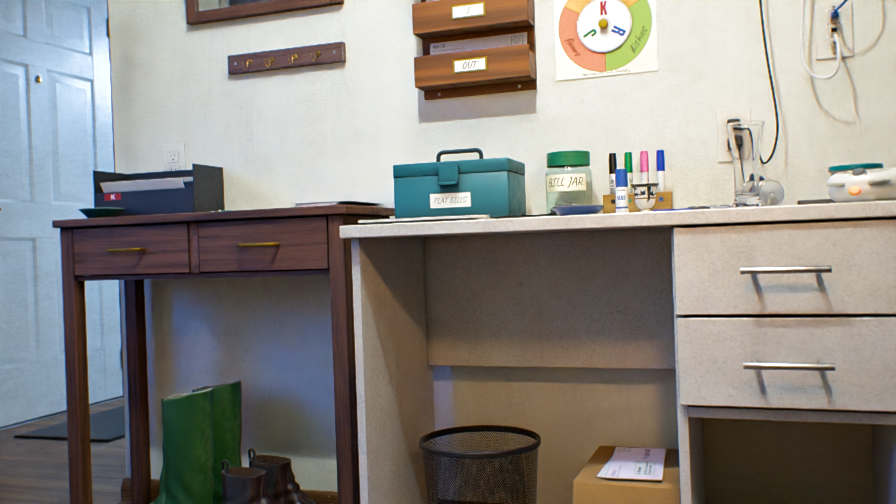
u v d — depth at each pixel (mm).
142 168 2385
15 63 3728
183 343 2350
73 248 2113
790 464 1787
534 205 2009
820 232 1398
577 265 1911
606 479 1645
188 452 2028
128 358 2327
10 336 3654
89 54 4141
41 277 3817
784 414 1441
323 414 2209
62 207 3944
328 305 2198
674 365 1844
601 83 1951
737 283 1442
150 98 2371
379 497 1755
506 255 1966
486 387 2058
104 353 4166
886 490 1559
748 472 1815
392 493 1817
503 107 2030
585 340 1908
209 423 2050
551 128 1992
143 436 2330
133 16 2385
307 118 2208
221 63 2292
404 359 1900
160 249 2022
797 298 1411
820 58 1792
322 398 2209
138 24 2380
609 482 1625
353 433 1875
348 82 2167
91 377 4081
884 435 1556
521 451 1732
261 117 2254
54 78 3932
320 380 2210
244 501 1983
